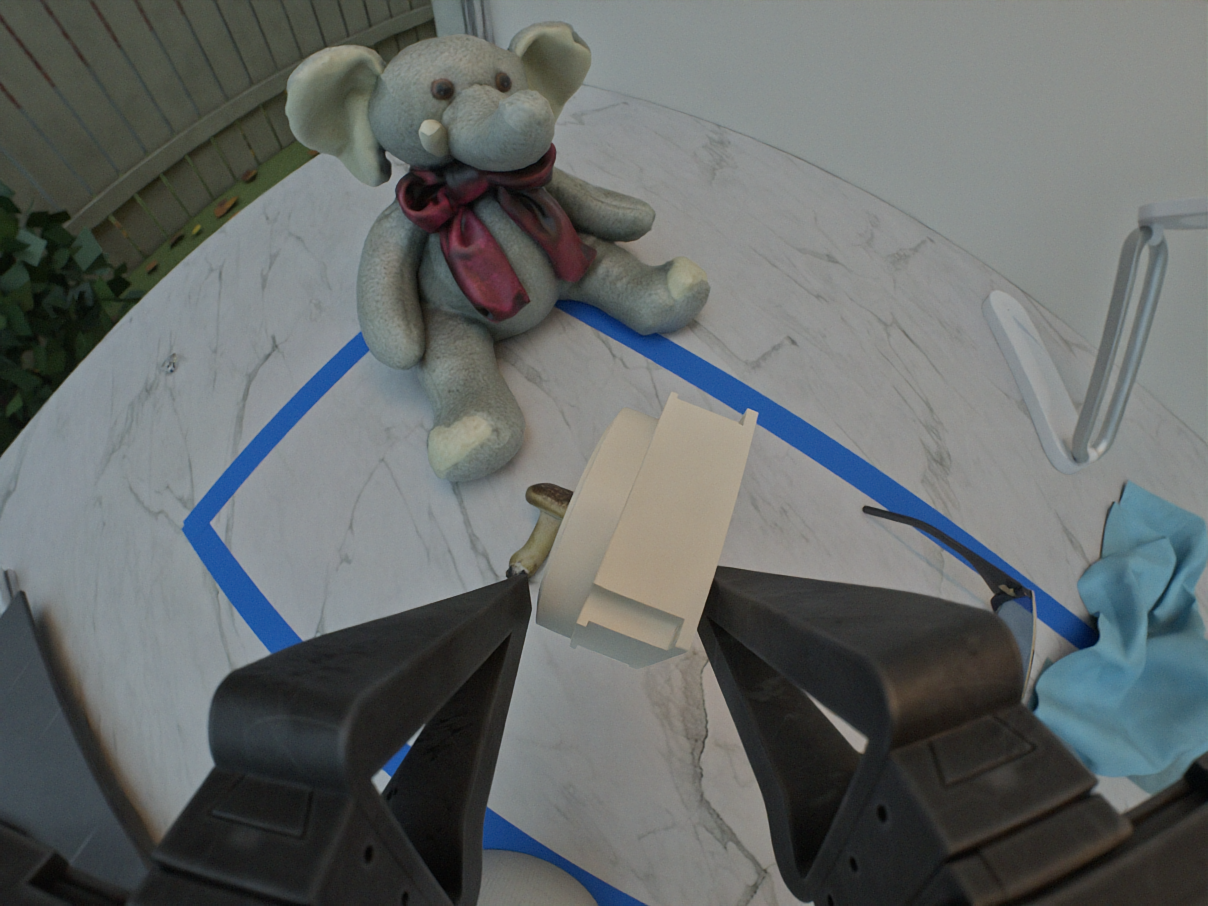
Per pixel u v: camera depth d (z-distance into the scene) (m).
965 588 0.252
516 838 0.196
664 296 0.302
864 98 0.358
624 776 0.213
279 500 0.280
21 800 0.147
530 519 0.278
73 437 0.302
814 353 0.333
